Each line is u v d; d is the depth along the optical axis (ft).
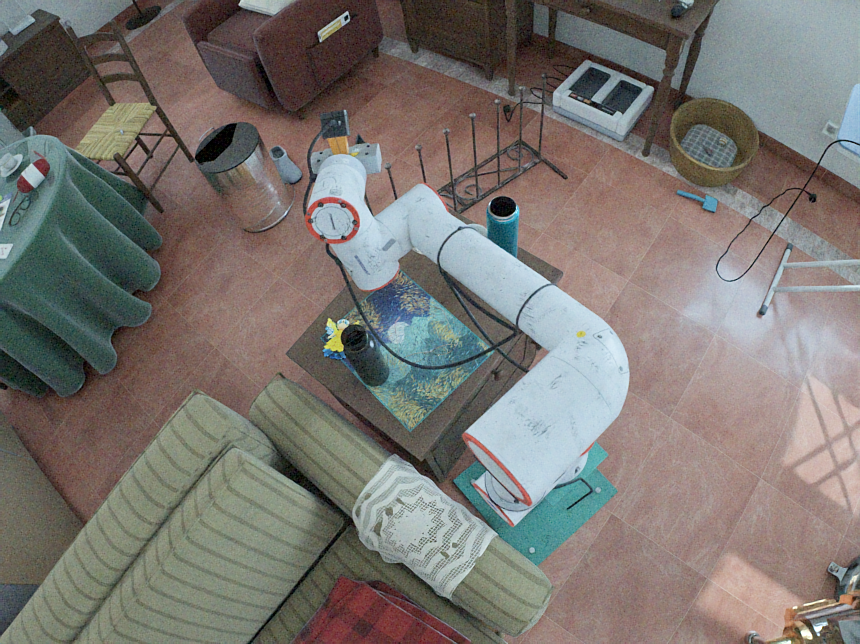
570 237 6.795
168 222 7.871
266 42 6.775
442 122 7.997
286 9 6.812
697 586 4.821
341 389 4.077
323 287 6.927
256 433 3.797
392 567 4.041
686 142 7.068
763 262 6.295
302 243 7.291
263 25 6.711
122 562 3.026
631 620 4.787
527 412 1.857
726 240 6.502
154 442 3.367
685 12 5.253
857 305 5.847
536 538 5.249
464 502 5.543
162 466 3.246
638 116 7.380
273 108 8.724
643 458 5.485
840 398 5.389
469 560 3.411
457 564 3.408
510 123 7.822
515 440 1.813
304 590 4.026
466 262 2.391
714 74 6.789
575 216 6.929
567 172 7.273
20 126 9.907
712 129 7.146
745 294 6.138
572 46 8.193
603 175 7.182
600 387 1.870
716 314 6.078
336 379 4.119
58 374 6.093
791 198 6.676
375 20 8.150
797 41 5.424
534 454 1.799
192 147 8.600
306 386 6.348
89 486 6.108
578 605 4.934
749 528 4.978
